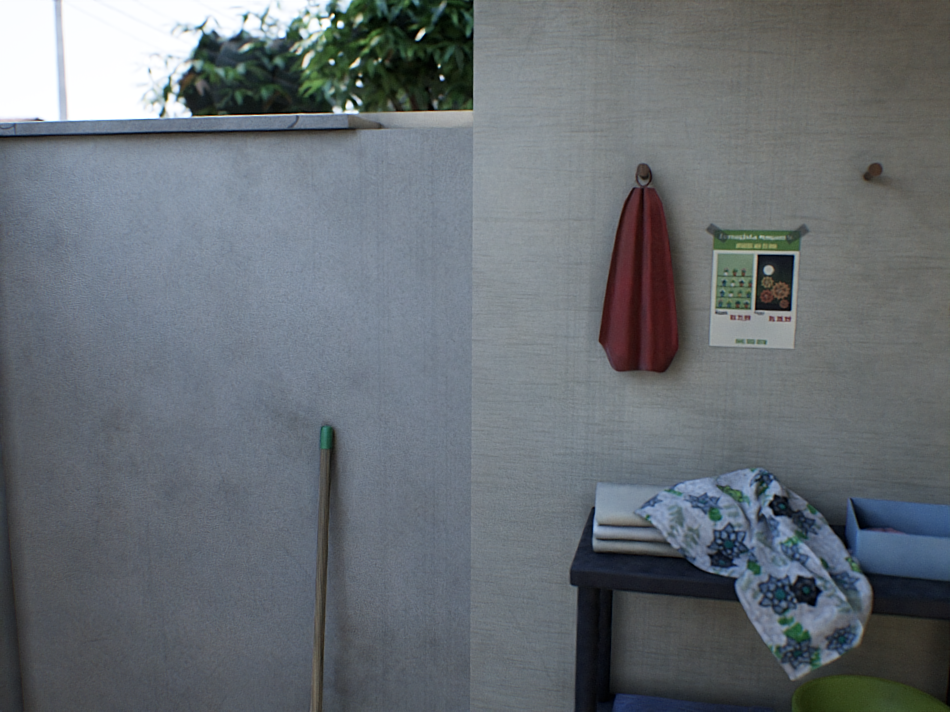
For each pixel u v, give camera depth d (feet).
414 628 6.249
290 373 6.178
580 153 5.519
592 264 5.602
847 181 5.197
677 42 5.296
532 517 5.934
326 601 6.375
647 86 5.372
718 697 5.826
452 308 5.848
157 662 6.784
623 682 5.959
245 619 6.550
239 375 6.269
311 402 6.174
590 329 5.664
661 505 4.900
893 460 5.365
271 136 5.957
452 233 5.775
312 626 6.431
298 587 6.410
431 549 6.132
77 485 6.712
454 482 6.022
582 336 5.683
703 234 5.424
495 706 6.197
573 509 5.862
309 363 6.135
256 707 6.641
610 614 5.729
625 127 5.436
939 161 5.070
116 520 6.678
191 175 6.130
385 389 6.037
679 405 5.608
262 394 6.250
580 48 5.427
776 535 4.705
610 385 5.688
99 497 6.683
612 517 4.906
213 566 6.545
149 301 6.345
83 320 6.491
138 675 6.842
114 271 6.374
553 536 5.920
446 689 6.263
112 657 6.873
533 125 5.559
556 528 5.908
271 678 6.574
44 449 6.733
